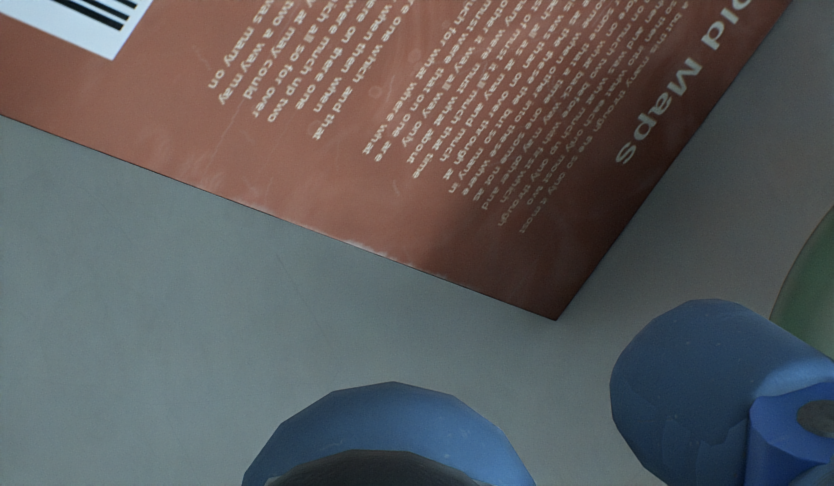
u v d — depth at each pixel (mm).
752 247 430
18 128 550
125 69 311
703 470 202
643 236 444
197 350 502
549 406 447
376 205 377
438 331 467
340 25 339
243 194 349
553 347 450
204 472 494
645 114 423
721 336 207
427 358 467
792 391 201
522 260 424
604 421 440
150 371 509
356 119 357
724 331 208
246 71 330
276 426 485
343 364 479
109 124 316
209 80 325
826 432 193
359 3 339
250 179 348
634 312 441
